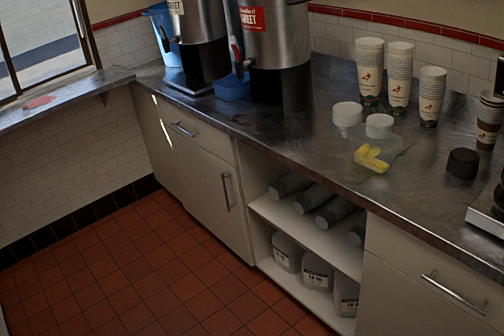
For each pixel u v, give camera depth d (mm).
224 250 2183
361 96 1455
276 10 1274
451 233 868
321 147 1267
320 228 1521
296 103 1474
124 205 2635
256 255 1888
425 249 935
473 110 1250
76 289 2046
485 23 1097
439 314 976
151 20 2268
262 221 1818
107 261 2213
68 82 2105
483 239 831
